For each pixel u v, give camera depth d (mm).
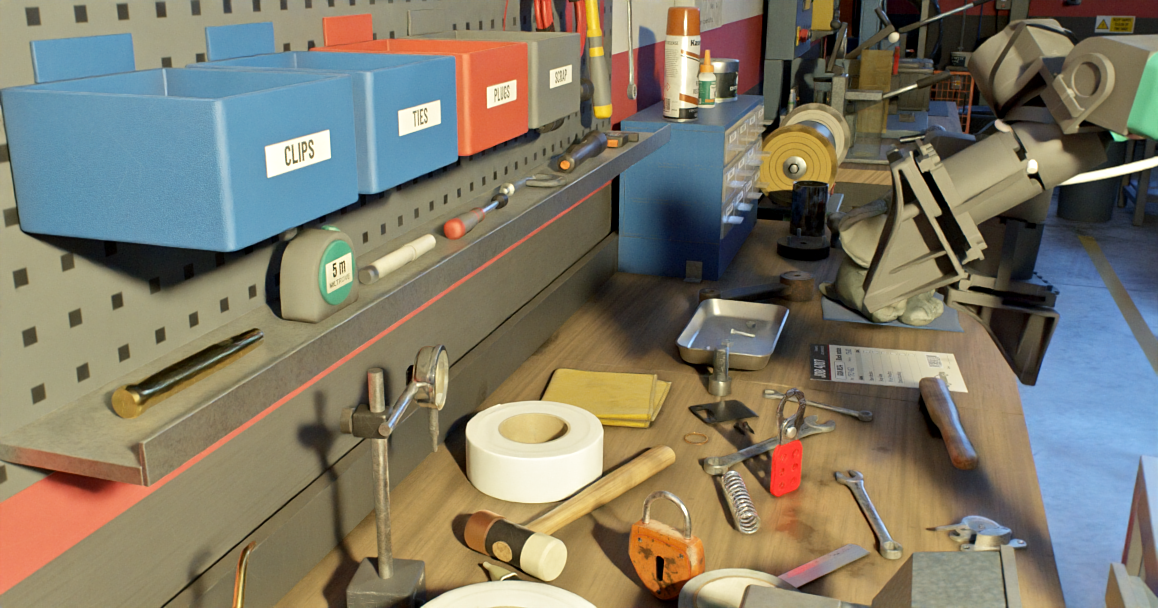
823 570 994
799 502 1128
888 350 1575
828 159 2450
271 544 929
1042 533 1067
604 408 1342
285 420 987
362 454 1081
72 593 743
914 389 1433
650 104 2239
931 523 1086
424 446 1221
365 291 910
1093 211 6243
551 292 1622
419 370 926
